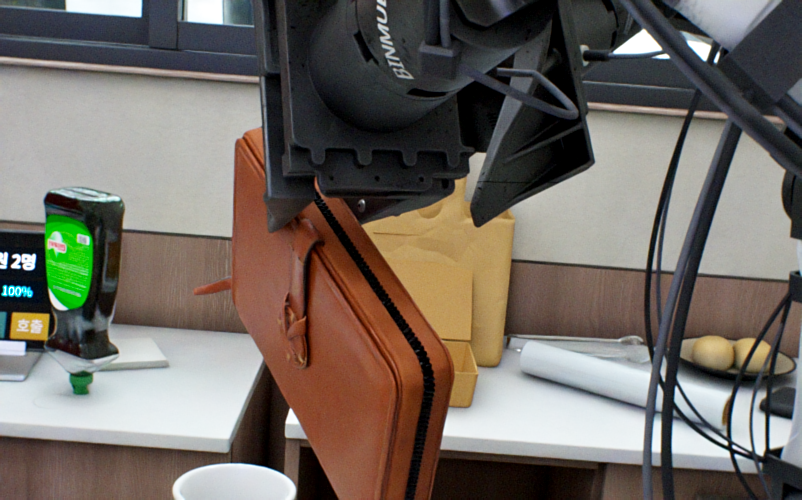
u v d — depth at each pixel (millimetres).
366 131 475
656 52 617
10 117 1817
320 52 456
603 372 1594
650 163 1818
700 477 1457
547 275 1858
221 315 1880
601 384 1594
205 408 1540
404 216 1666
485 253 1672
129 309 1880
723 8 358
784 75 356
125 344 1742
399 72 416
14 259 1634
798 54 355
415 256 1677
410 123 474
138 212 1846
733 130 365
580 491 1572
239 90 1803
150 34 1838
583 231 1842
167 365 1688
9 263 1632
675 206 1831
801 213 877
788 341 1875
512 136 603
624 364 1772
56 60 1837
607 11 672
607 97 1836
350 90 447
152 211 1846
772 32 355
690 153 1813
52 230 1513
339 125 471
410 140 482
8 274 1629
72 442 1470
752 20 358
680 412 845
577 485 1600
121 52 1833
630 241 1844
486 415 1507
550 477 1865
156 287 1872
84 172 1834
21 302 1625
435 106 454
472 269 1679
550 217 1838
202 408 1539
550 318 1873
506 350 1797
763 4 357
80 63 1825
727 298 1862
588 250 1848
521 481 1919
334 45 442
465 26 381
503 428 1466
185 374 1667
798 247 889
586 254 1850
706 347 1751
